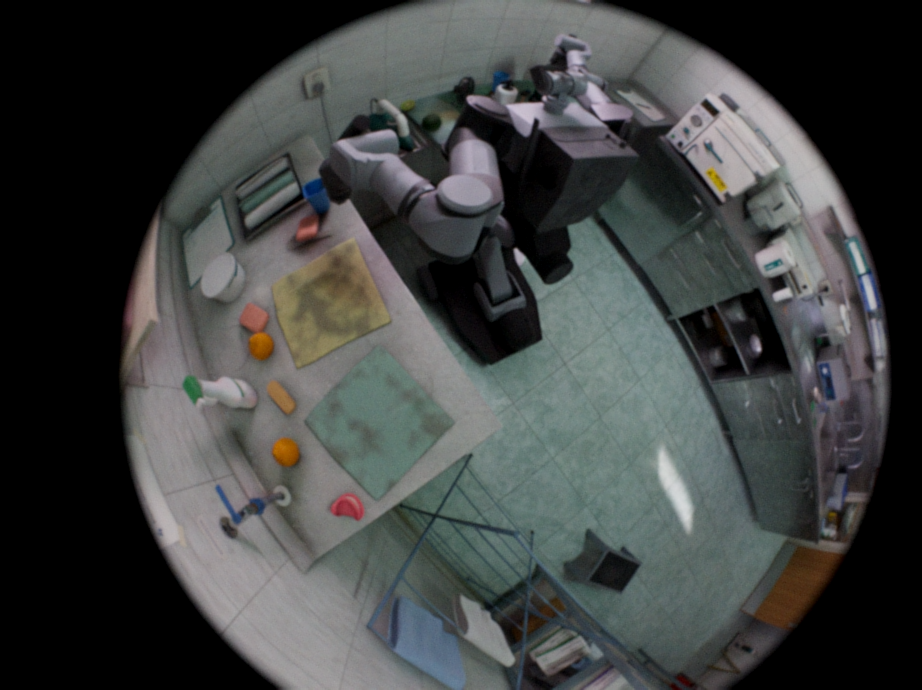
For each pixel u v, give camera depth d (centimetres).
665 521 183.4
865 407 97.7
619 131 58.2
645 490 181.6
